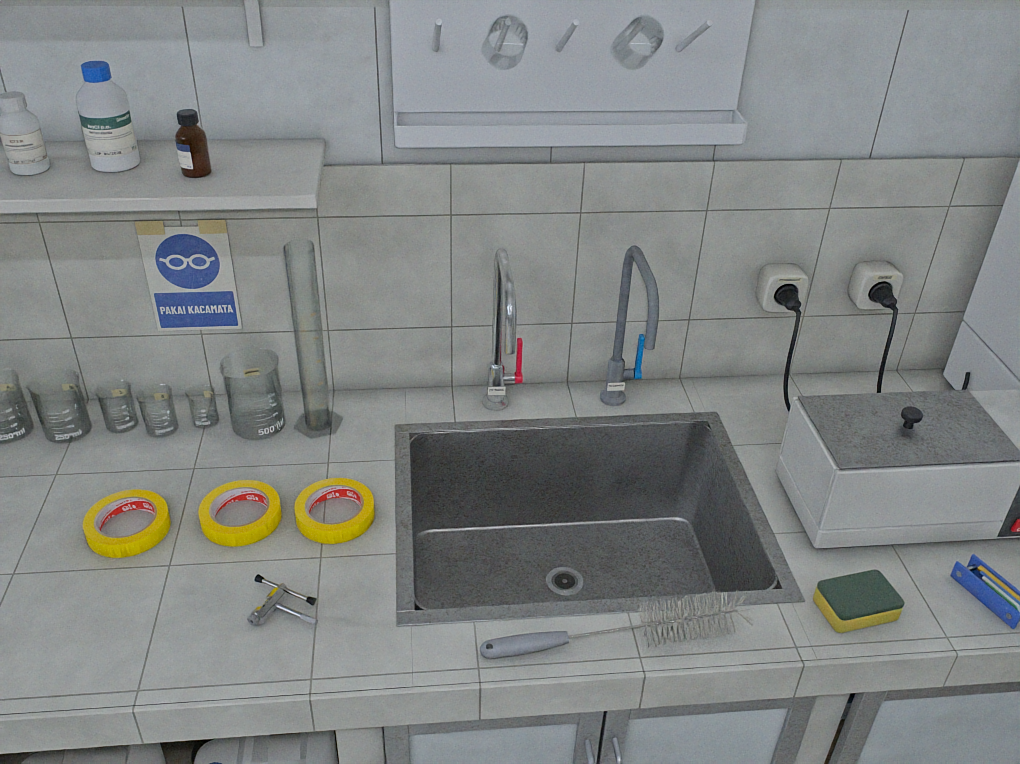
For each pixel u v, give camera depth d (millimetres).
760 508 1403
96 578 1257
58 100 1303
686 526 1681
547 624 1216
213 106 1329
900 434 1309
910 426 1317
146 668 1143
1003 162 1496
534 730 1222
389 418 1557
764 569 1337
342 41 1296
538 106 1362
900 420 1335
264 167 1278
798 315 1492
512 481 1607
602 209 1471
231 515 1361
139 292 1472
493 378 1555
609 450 1590
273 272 1475
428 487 1595
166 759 1925
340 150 1384
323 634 1192
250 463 1455
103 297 1470
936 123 1456
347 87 1333
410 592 1250
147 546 1297
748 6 1312
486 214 1456
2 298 1454
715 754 1296
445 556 1605
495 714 1168
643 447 1593
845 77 1399
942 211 1536
